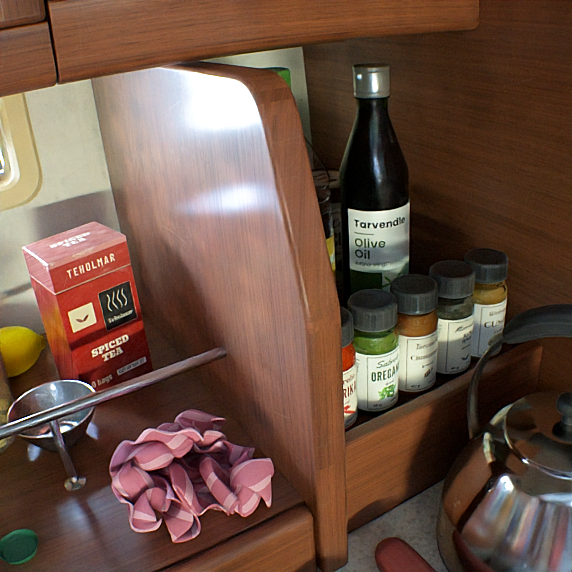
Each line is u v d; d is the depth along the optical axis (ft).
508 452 1.341
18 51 1.070
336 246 2.267
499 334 1.831
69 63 1.131
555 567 1.222
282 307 1.213
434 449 1.696
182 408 1.778
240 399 1.621
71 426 1.688
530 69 1.552
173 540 1.317
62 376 1.906
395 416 1.570
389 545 1.481
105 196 2.231
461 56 1.751
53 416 1.398
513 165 1.717
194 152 1.378
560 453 1.266
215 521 1.384
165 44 1.218
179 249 1.693
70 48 1.121
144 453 1.364
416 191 2.135
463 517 1.385
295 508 1.408
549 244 1.689
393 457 1.605
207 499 1.417
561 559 1.217
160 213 1.754
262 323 1.328
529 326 1.271
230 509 1.349
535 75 1.545
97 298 1.733
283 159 1.081
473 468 1.408
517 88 1.613
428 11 1.530
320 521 1.398
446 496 1.487
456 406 1.673
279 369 1.323
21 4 1.033
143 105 1.607
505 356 1.768
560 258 1.669
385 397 1.649
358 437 1.510
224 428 1.686
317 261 1.135
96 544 1.331
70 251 1.661
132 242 2.167
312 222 1.122
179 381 1.901
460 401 1.675
